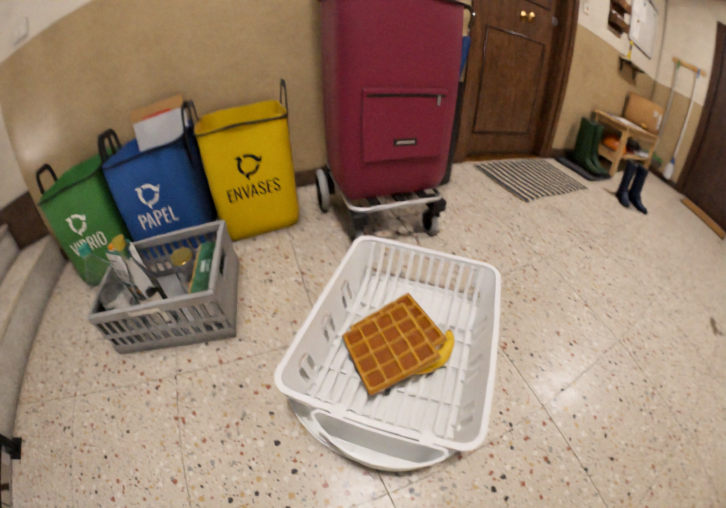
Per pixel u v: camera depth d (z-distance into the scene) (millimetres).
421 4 483
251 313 746
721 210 1361
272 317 740
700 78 1038
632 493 338
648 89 1653
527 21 1064
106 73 569
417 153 767
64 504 242
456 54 602
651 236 1112
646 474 359
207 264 692
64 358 548
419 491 440
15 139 438
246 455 476
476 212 1133
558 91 1390
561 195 1323
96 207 633
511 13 1016
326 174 1029
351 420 422
